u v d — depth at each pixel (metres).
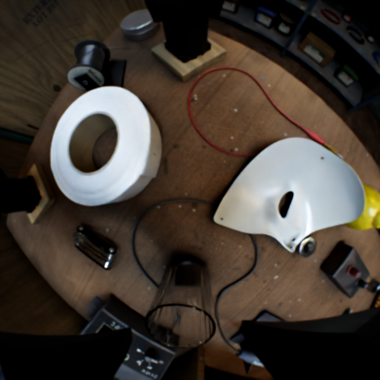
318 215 0.162
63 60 0.538
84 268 0.223
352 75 0.671
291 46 0.854
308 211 0.170
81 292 0.227
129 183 0.155
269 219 0.180
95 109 0.158
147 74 0.204
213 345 0.205
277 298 0.193
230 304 0.201
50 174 0.226
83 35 0.513
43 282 0.232
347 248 0.157
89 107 0.159
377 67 0.423
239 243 0.198
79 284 0.226
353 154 0.174
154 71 0.203
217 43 0.192
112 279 0.218
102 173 0.157
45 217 0.230
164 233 0.207
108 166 0.156
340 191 0.135
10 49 0.278
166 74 0.201
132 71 0.206
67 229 0.224
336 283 0.159
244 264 0.198
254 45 1.006
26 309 0.159
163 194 0.206
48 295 0.217
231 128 0.195
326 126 0.179
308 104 0.181
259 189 0.190
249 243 0.196
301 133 0.184
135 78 0.206
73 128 0.162
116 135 0.211
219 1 0.086
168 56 0.183
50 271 0.234
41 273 0.238
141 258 0.212
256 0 0.782
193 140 0.200
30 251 0.240
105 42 0.211
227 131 0.196
